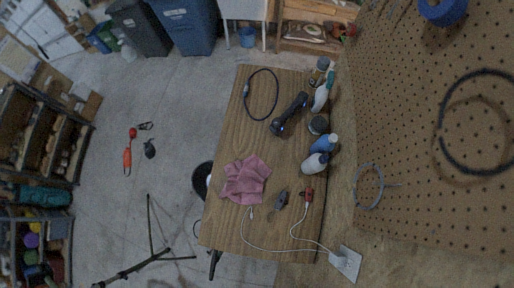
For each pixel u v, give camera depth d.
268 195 0.703
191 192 1.551
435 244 0.130
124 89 2.032
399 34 0.259
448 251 0.110
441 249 0.124
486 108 0.082
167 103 1.886
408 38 0.231
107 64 2.294
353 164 0.512
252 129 0.800
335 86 0.770
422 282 0.129
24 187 0.825
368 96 0.425
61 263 1.078
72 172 1.510
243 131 0.799
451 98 0.143
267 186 0.715
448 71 0.143
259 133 0.792
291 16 1.920
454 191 0.125
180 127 1.774
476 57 0.086
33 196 0.908
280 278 1.068
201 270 1.301
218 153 0.771
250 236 0.650
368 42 0.411
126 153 1.704
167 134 1.756
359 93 0.484
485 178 0.079
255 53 2.060
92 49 2.434
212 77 1.964
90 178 1.629
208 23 1.710
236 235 0.654
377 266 0.256
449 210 0.126
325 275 0.473
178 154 1.678
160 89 1.965
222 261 1.330
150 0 1.154
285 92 0.857
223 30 2.203
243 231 0.659
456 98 0.133
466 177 0.109
